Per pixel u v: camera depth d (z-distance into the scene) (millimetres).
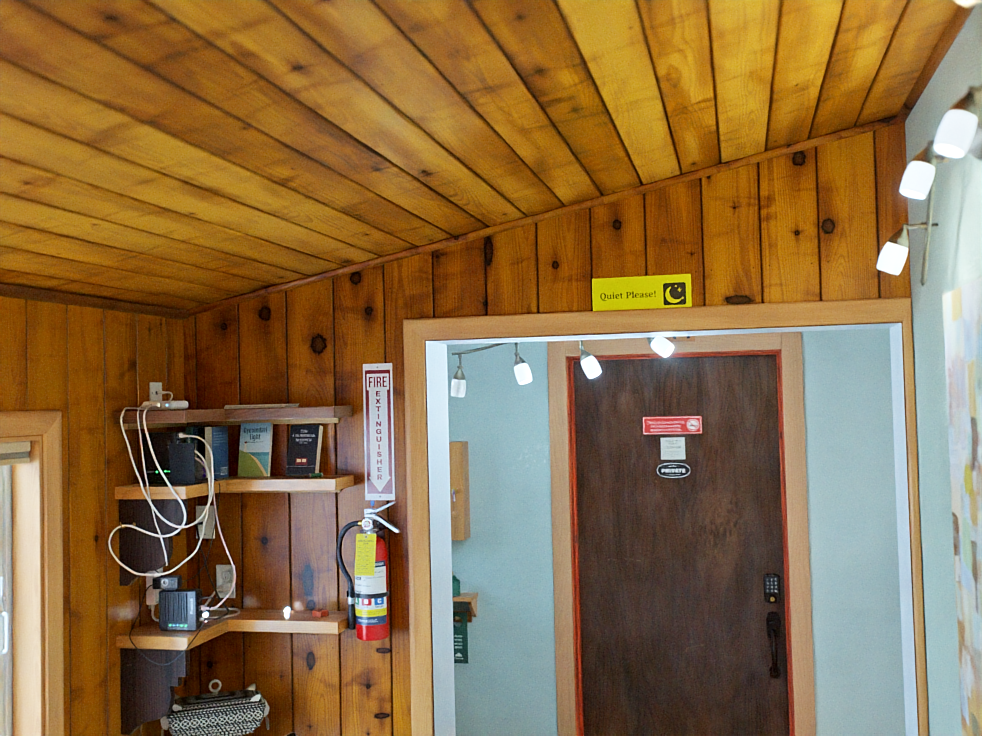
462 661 4702
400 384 3485
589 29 1912
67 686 2999
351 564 3509
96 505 3155
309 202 2646
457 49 1866
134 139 1954
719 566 4580
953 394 2346
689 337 4510
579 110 2382
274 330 3596
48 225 2360
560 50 1983
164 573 3244
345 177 2510
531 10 1769
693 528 4610
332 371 3543
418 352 3459
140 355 3409
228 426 3627
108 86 1698
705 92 2463
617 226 3329
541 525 4672
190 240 2756
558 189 3105
